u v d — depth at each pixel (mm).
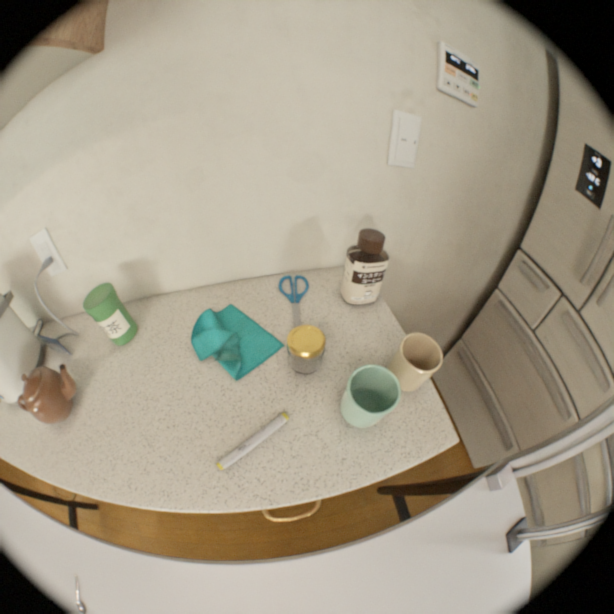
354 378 282
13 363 229
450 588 96
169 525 662
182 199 353
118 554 146
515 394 578
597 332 226
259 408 315
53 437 229
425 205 454
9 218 203
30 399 191
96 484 199
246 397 327
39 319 404
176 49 149
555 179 278
